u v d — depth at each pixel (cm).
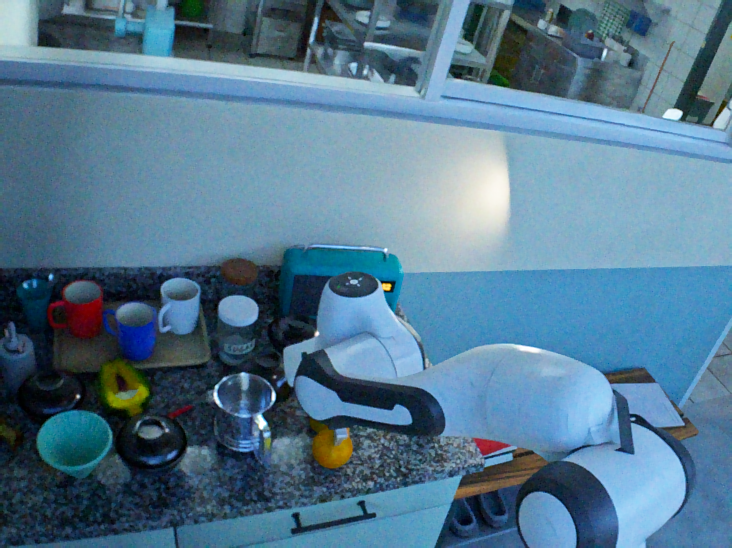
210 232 120.0
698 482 262.3
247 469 97.7
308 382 74.3
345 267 130.2
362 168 131.6
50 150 92.3
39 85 87.0
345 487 103.2
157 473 84.5
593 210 178.0
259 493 95.0
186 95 103.8
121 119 97.4
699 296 236.4
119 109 96.2
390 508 119.8
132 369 96.7
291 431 108.2
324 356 76.1
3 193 90.6
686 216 202.7
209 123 107.5
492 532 189.0
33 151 90.5
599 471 56.4
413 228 148.4
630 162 174.4
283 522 104.9
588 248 186.5
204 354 113.0
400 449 115.2
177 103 101.9
